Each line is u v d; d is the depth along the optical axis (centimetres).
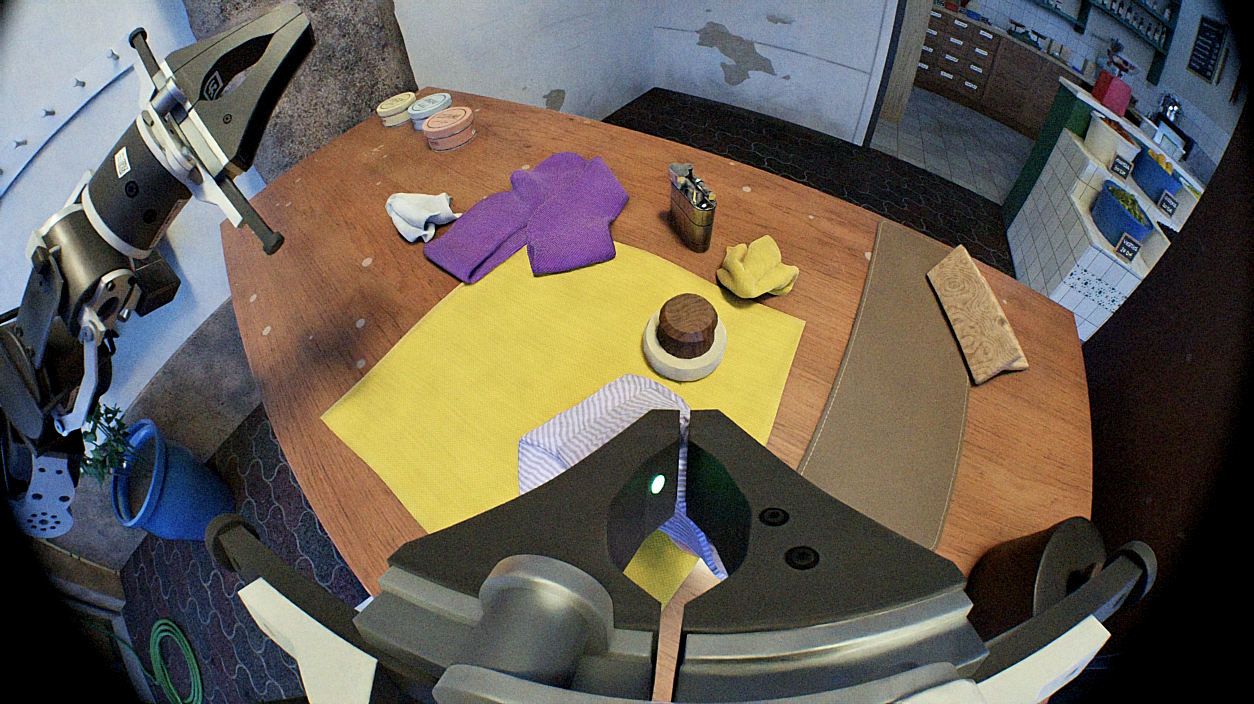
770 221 39.2
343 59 65.3
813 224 38.4
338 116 70.5
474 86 147.5
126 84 38.8
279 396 26.2
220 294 83.7
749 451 7.8
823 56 182.3
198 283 75.7
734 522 6.4
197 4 34.3
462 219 41.9
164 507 40.2
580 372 28.4
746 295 29.8
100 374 8.2
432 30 119.7
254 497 75.0
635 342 30.0
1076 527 7.0
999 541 12.8
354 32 64.8
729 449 8.1
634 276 34.9
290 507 75.9
